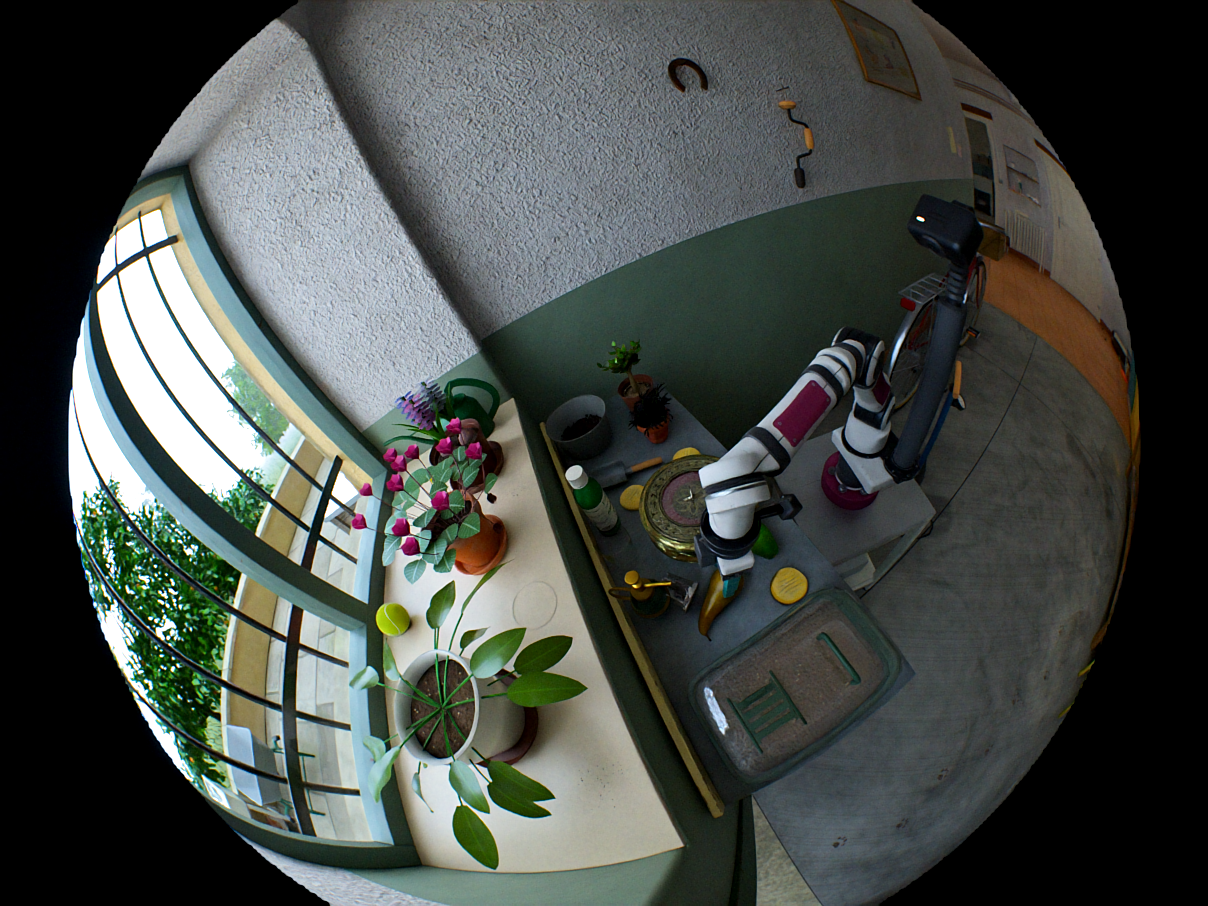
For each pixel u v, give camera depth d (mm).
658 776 277
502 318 852
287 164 335
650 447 874
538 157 626
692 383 1234
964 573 822
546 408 1075
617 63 501
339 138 366
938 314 318
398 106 417
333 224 482
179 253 253
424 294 669
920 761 447
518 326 883
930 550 975
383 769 206
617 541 721
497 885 133
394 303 651
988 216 2654
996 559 750
